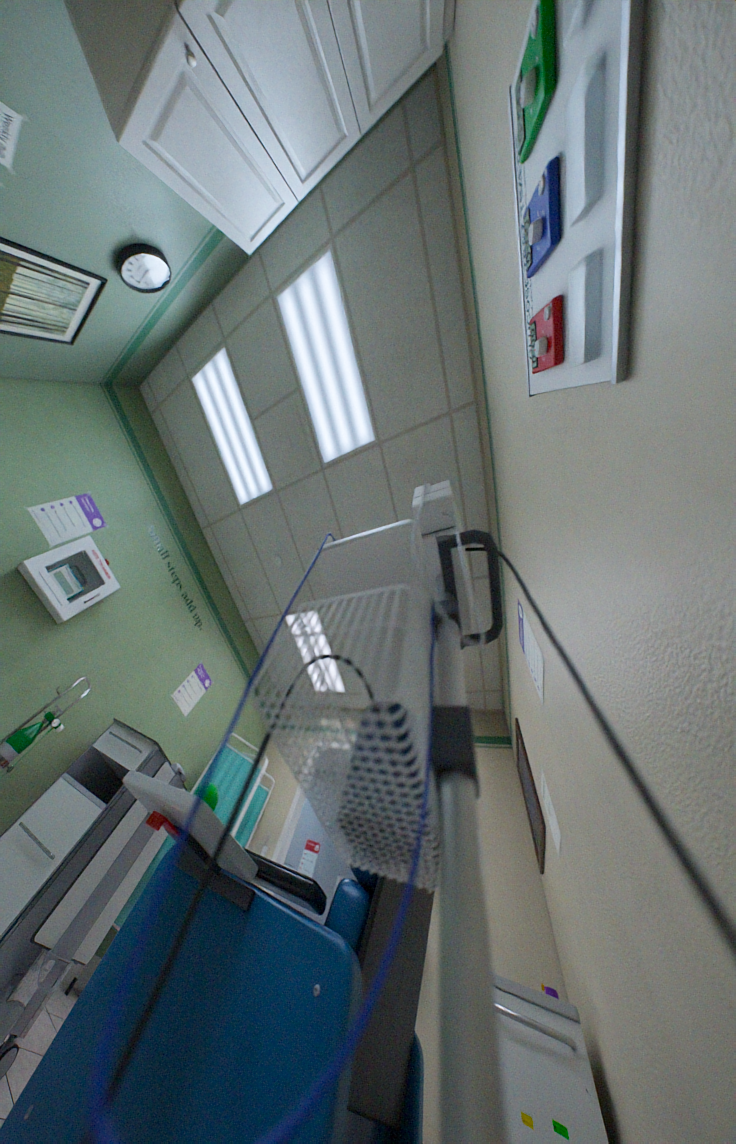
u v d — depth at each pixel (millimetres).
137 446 2558
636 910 563
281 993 437
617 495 467
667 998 480
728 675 299
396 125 1327
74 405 2101
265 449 2422
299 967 456
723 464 273
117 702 2132
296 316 1889
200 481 2850
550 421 700
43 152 921
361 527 2421
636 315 357
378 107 994
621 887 622
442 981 154
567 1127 817
